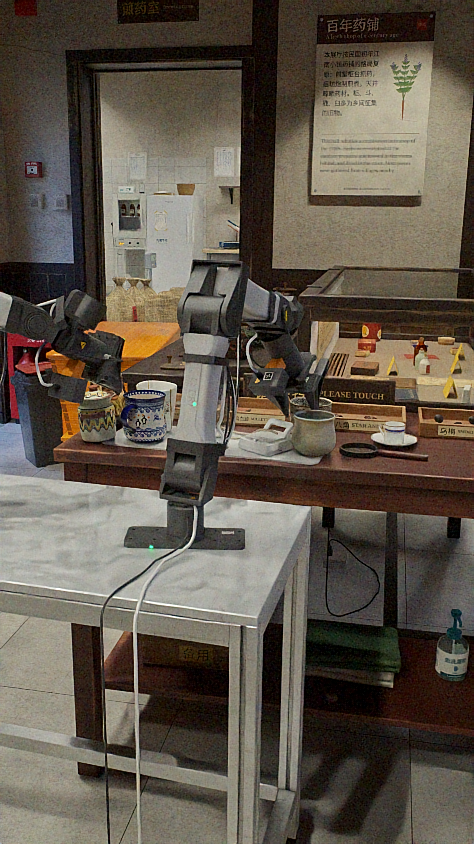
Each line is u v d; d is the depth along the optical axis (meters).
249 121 4.354
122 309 7.000
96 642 1.784
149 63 4.412
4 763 1.895
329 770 1.884
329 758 1.926
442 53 4.097
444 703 1.780
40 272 4.826
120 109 9.623
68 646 2.406
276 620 2.573
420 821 1.729
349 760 1.919
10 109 4.610
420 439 1.738
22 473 3.974
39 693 2.170
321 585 2.818
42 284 4.844
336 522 3.393
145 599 1.132
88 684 1.788
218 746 1.964
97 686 1.809
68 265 4.780
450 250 4.332
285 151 4.370
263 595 1.148
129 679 1.857
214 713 2.093
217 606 1.114
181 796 1.795
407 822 1.726
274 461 1.573
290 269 4.527
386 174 4.272
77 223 4.689
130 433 1.654
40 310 1.436
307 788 1.824
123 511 1.462
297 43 4.220
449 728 1.701
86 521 1.413
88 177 4.707
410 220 4.334
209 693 1.807
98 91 4.769
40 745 1.766
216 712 2.097
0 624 2.528
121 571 1.219
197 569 1.229
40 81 4.536
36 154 4.647
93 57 4.431
